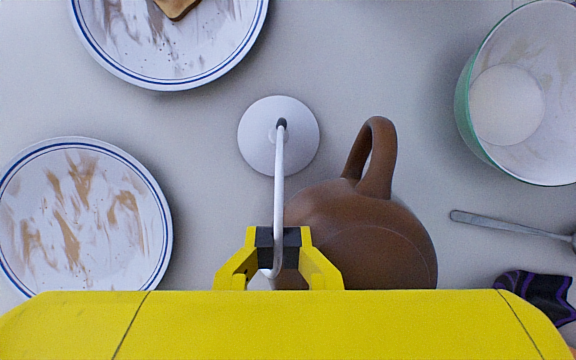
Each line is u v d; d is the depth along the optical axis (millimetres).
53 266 284
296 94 275
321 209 182
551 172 232
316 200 192
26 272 278
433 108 277
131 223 280
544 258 293
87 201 278
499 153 258
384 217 176
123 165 266
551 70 251
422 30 269
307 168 282
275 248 146
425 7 267
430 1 267
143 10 260
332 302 98
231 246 290
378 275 159
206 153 280
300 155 267
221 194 284
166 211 267
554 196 286
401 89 275
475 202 286
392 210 179
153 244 276
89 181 276
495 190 285
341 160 281
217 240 289
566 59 241
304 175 283
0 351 82
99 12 256
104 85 273
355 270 159
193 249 290
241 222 287
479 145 213
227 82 273
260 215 287
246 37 254
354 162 243
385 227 173
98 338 87
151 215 274
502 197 286
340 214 177
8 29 267
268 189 284
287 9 267
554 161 242
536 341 87
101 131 277
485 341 87
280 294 102
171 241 269
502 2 267
